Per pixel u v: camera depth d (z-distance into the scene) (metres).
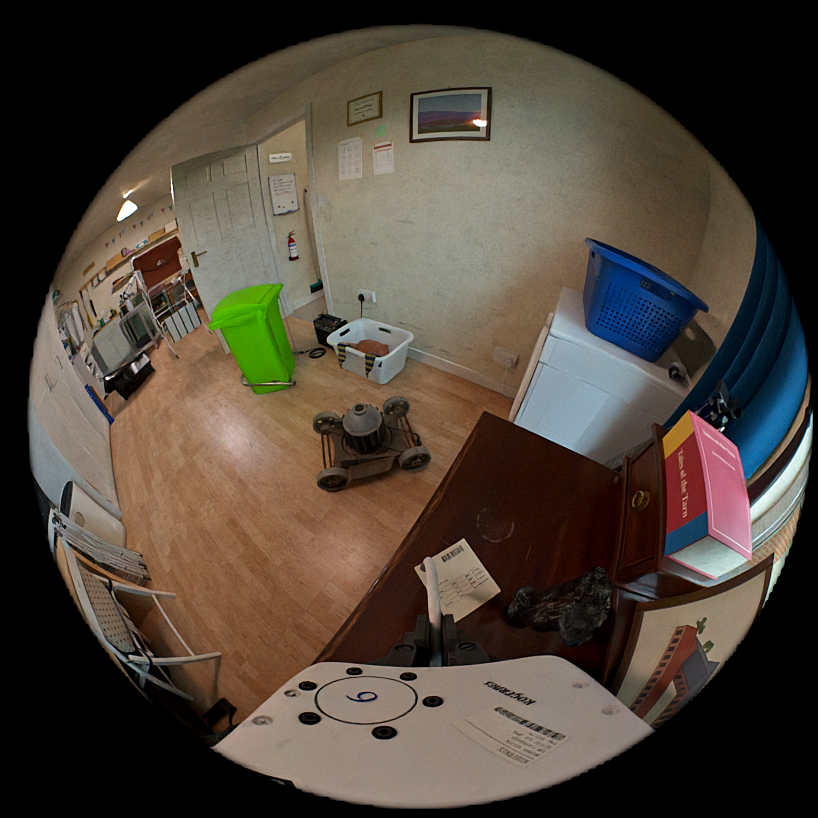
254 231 1.643
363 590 0.882
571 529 0.339
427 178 0.957
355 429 1.122
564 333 0.636
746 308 0.190
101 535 0.523
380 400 1.623
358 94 0.608
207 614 0.670
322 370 1.832
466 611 0.268
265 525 1.034
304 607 0.803
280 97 0.604
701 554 0.128
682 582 0.155
